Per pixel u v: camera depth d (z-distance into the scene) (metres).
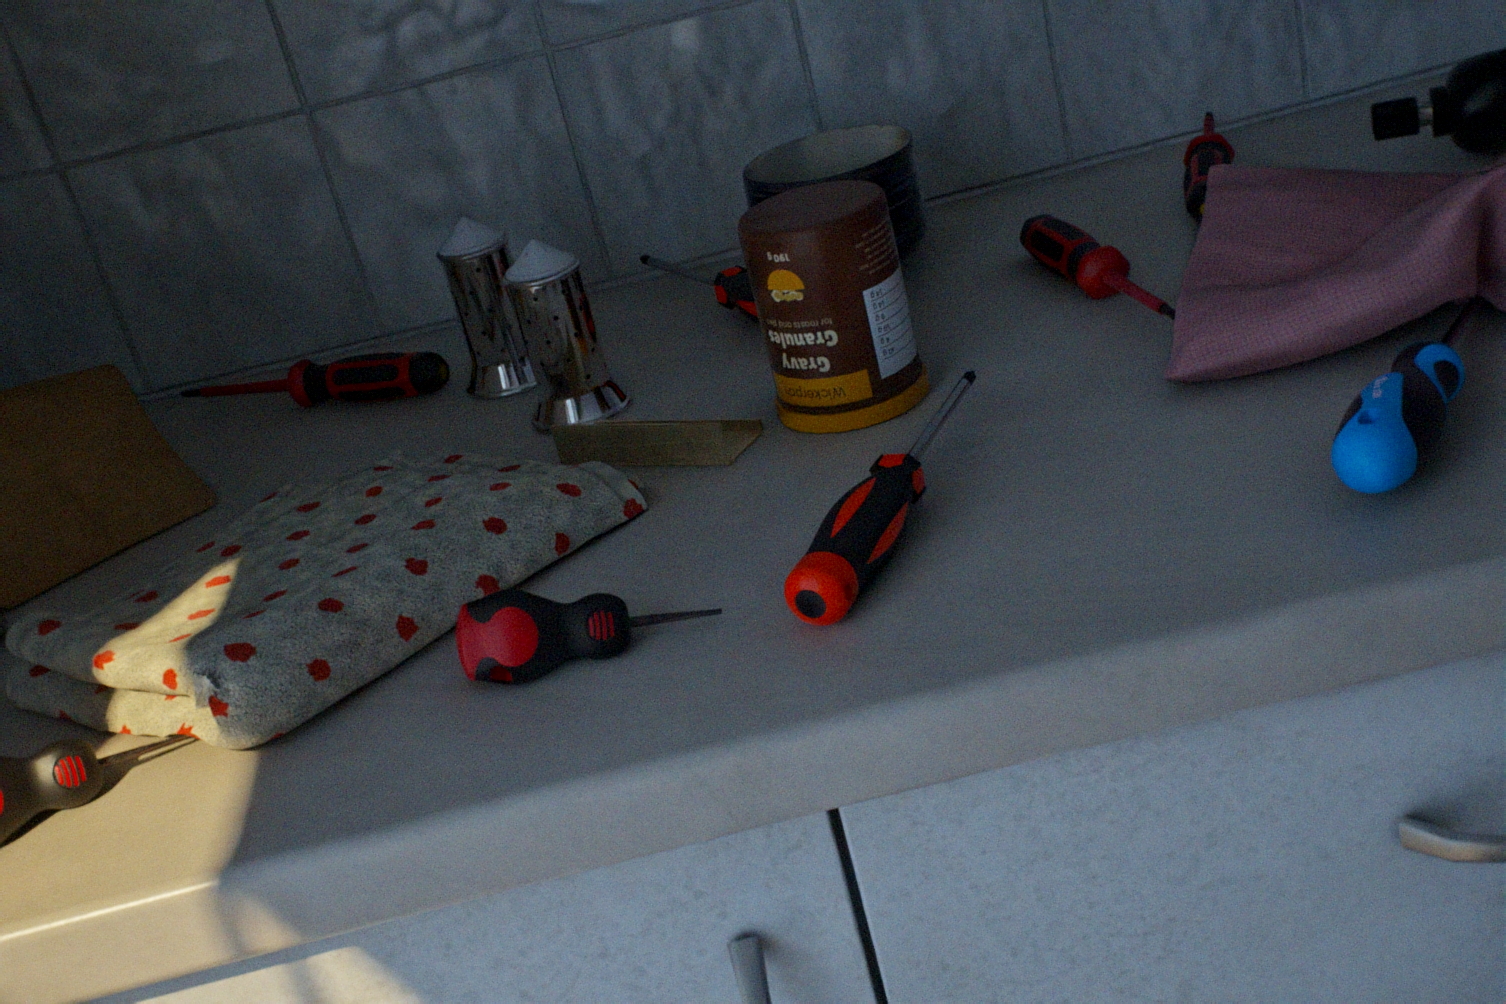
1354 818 0.802
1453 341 0.886
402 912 0.758
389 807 0.761
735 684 0.783
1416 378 0.814
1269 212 1.059
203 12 1.200
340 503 0.963
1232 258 1.038
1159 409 0.923
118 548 1.056
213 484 1.121
